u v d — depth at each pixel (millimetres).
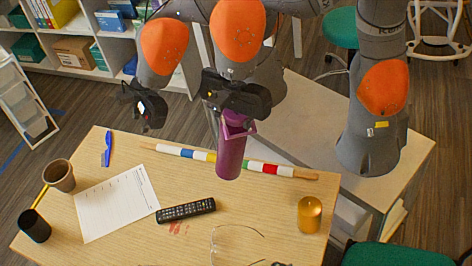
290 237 1073
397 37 963
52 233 1217
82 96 2930
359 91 1095
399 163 1308
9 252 1986
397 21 929
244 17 826
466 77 2328
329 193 1153
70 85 3070
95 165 1414
